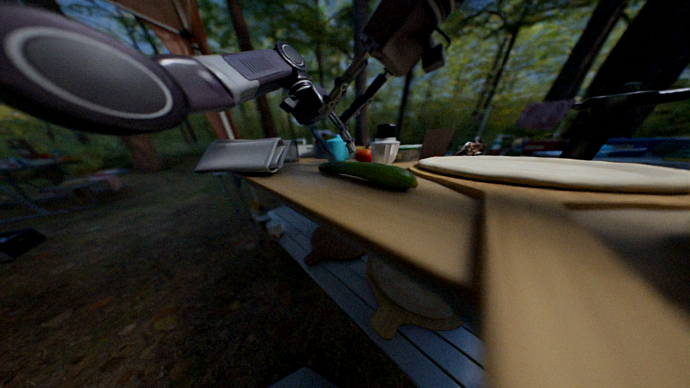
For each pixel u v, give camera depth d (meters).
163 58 0.140
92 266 0.916
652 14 1.861
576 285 0.051
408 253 0.083
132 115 0.123
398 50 0.197
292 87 0.300
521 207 0.109
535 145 1.177
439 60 0.179
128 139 4.116
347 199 0.164
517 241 0.073
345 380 0.446
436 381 0.292
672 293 0.058
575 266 0.058
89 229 1.352
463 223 0.110
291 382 0.341
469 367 0.308
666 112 3.055
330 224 0.128
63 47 0.094
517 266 0.059
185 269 0.872
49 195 2.474
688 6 1.702
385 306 0.415
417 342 0.349
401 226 0.109
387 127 0.298
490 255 0.065
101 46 0.107
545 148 1.153
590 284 0.051
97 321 0.620
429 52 0.182
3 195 2.563
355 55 4.392
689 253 0.076
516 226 0.086
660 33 1.845
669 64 1.876
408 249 0.086
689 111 3.108
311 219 0.198
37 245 1.144
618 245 0.083
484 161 0.335
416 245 0.089
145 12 0.759
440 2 0.161
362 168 0.214
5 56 0.083
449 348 0.337
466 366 0.310
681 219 0.106
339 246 0.661
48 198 2.243
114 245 1.114
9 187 3.162
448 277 0.069
